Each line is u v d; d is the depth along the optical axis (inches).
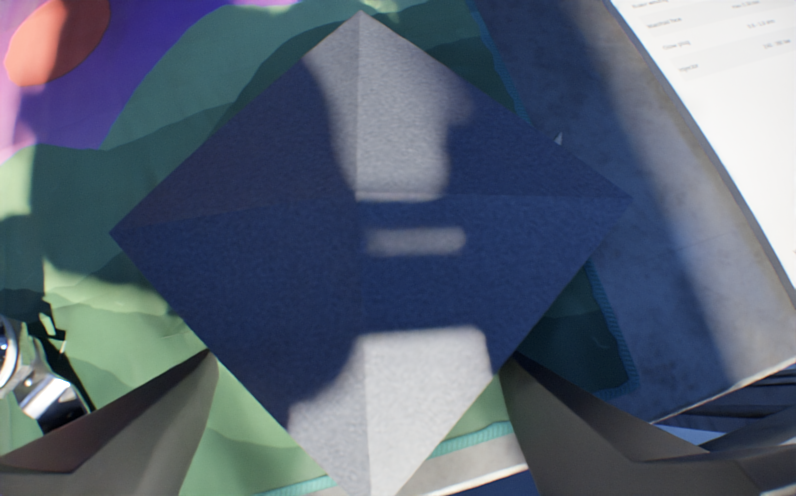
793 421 7.15
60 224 5.97
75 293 5.63
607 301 5.45
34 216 6.02
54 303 5.59
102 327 5.48
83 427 2.88
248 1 7.19
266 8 7.13
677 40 6.55
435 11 7.01
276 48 6.82
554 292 4.32
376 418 3.87
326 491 4.87
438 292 4.12
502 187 4.42
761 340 5.26
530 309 4.25
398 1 7.10
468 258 4.22
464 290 4.17
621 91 6.48
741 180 5.76
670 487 2.46
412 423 3.91
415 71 5.10
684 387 5.12
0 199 6.14
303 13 7.07
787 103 6.16
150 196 4.77
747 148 5.92
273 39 6.89
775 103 6.16
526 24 6.92
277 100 5.04
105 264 5.75
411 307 4.06
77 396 5.06
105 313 5.53
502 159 4.61
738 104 6.16
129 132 6.42
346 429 3.88
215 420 5.09
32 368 4.98
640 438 3.08
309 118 4.76
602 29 6.87
